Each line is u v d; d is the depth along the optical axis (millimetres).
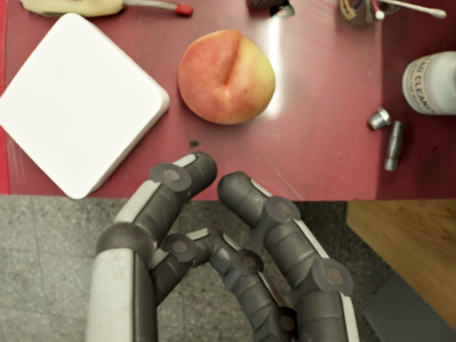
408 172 338
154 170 127
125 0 296
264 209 133
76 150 289
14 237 1246
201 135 335
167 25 318
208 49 252
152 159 340
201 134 335
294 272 119
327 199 344
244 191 138
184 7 304
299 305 111
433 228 643
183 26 318
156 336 82
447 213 594
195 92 262
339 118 331
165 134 335
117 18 317
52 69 277
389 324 1068
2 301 1299
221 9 315
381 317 1129
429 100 281
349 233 1223
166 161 340
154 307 88
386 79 323
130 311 80
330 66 323
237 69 256
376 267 1245
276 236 127
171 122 334
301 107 330
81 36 273
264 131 334
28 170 343
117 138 287
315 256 119
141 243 100
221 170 340
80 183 294
